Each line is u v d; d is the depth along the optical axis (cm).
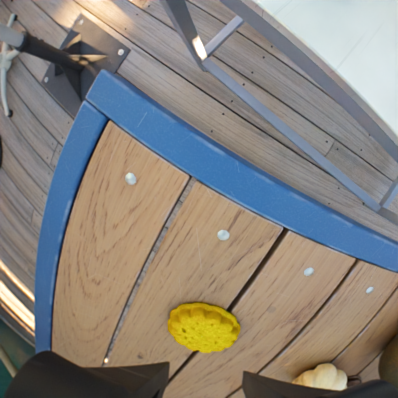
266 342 13.4
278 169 88.9
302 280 14.1
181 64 80.0
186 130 12.4
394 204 102.6
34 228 59.2
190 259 12.4
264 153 87.6
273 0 15.5
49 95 64.4
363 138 97.8
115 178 11.3
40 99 62.8
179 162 12.3
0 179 52.8
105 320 10.3
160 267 11.8
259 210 13.3
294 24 15.8
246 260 13.2
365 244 15.2
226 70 84.1
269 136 88.2
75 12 66.2
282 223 13.7
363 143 97.8
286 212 13.7
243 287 14.0
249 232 13.3
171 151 12.1
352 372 15.7
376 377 16.8
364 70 17.2
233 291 13.0
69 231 10.2
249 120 86.3
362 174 97.8
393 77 17.9
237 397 12.6
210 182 12.7
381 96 17.5
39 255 9.0
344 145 96.1
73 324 9.1
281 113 89.2
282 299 13.8
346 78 16.8
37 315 7.7
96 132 11.0
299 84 90.9
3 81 49.9
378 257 15.5
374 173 99.4
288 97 89.8
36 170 61.8
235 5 18.0
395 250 15.9
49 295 8.7
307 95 91.7
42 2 59.1
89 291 10.2
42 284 8.6
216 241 12.8
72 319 9.2
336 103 94.7
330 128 94.0
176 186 12.3
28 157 60.4
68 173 10.3
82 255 10.3
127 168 11.5
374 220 99.8
